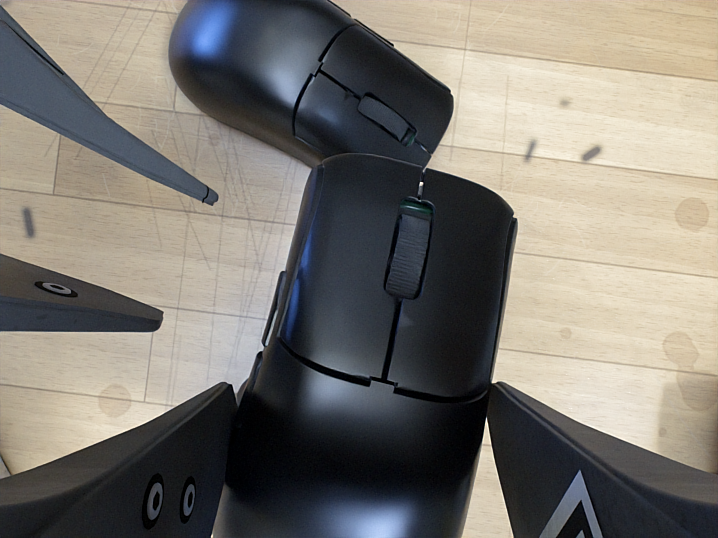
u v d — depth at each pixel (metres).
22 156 0.254
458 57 0.254
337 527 0.123
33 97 0.094
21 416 0.254
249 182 0.254
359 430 0.122
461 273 0.136
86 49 0.254
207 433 0.119
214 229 0.254
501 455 0.131
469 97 0.254
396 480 0.122
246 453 0.127
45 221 0.254
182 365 0.254
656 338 0.254
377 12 0.254
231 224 0.254
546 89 0.254
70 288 0.125
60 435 0.254
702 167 0.254
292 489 0.122
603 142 0.254
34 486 0.071
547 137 0.254
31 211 0.254
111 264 0.254
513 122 0.254
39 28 0.254
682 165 0.254
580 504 0.087
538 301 0.254
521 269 0.254
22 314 0.105
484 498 0.254
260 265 0.254
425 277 0.134
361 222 0.139
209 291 0.254
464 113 0.254
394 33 0.254
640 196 0.254
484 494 0.254
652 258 0.254
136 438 0.094
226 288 0.254
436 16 0.254
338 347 0.125
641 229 0.254
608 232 0.254
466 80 0.254
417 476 0.122
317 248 0.135
